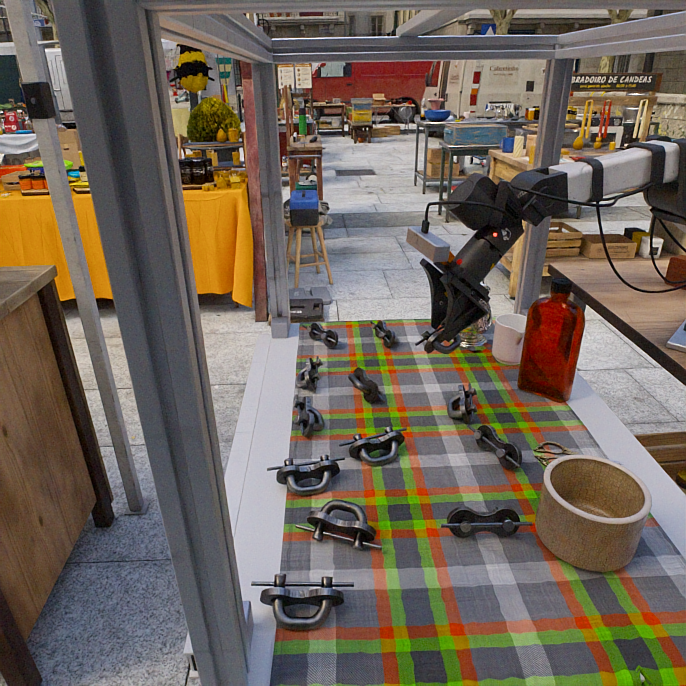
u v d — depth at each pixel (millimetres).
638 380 2523
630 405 2333
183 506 388
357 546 626
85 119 264
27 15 1169
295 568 616
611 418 875
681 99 8507
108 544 1678
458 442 824
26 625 1257
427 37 960
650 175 779
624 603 563
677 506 692
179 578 410
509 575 601
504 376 1004
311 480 752
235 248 3162
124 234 291
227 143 3442
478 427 859
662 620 542
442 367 1040
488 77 9316
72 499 1522
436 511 693
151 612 1456
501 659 508
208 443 367
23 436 1284
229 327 3164
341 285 3775
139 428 2248
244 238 3053
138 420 2302
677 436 1464
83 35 248
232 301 3537
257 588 593
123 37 249
